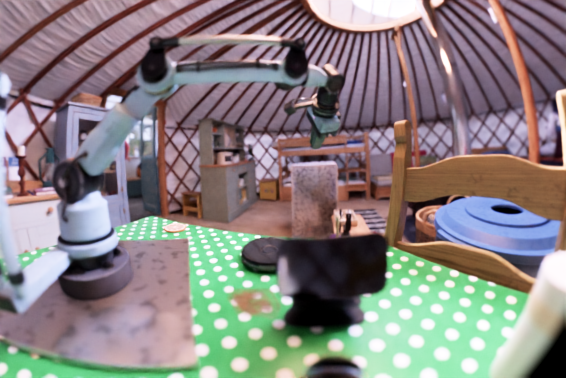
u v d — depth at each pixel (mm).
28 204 592
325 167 1808
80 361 81
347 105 3833
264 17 1981
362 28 2184
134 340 141
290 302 248
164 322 186
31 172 998
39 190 691
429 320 125
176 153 3211
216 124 3143
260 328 196
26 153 984
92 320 151
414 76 2575
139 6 1040
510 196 145
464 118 1070
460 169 262
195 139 3559
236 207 2820
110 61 1404
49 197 706
